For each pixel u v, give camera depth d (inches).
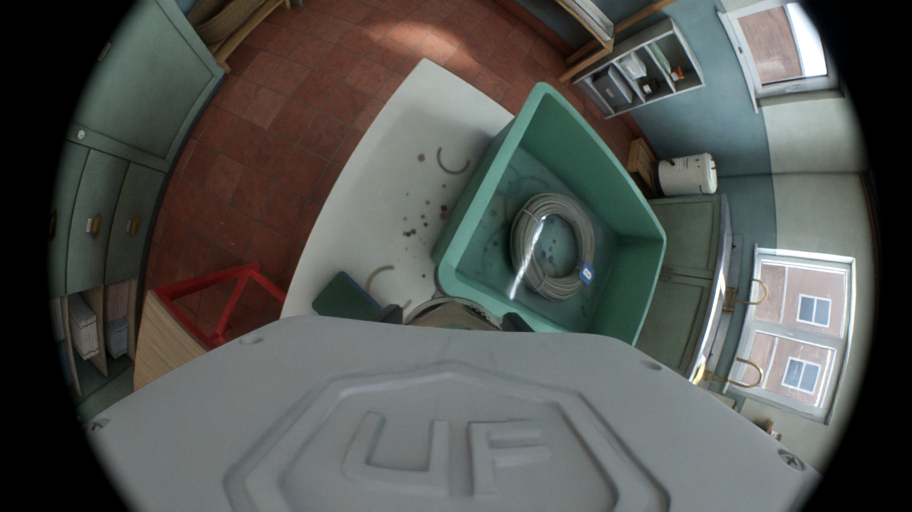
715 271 39.67
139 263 18.46
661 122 58.90
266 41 27.46
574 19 42.34
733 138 41.04
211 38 16.94
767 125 26.44
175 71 11.59
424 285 14.52
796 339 21.64
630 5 29.23
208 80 20.04
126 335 15.46
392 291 13.81
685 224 52.19
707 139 50.11
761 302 33.93
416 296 14.39
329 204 11.99
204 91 20.59
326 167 38.30
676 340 44.08
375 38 37.39
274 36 27.98
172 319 10.11
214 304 30.80
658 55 33.65
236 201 31.68
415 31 40.36
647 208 13.98
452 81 13.84
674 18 24.75
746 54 17.93
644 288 15.67
